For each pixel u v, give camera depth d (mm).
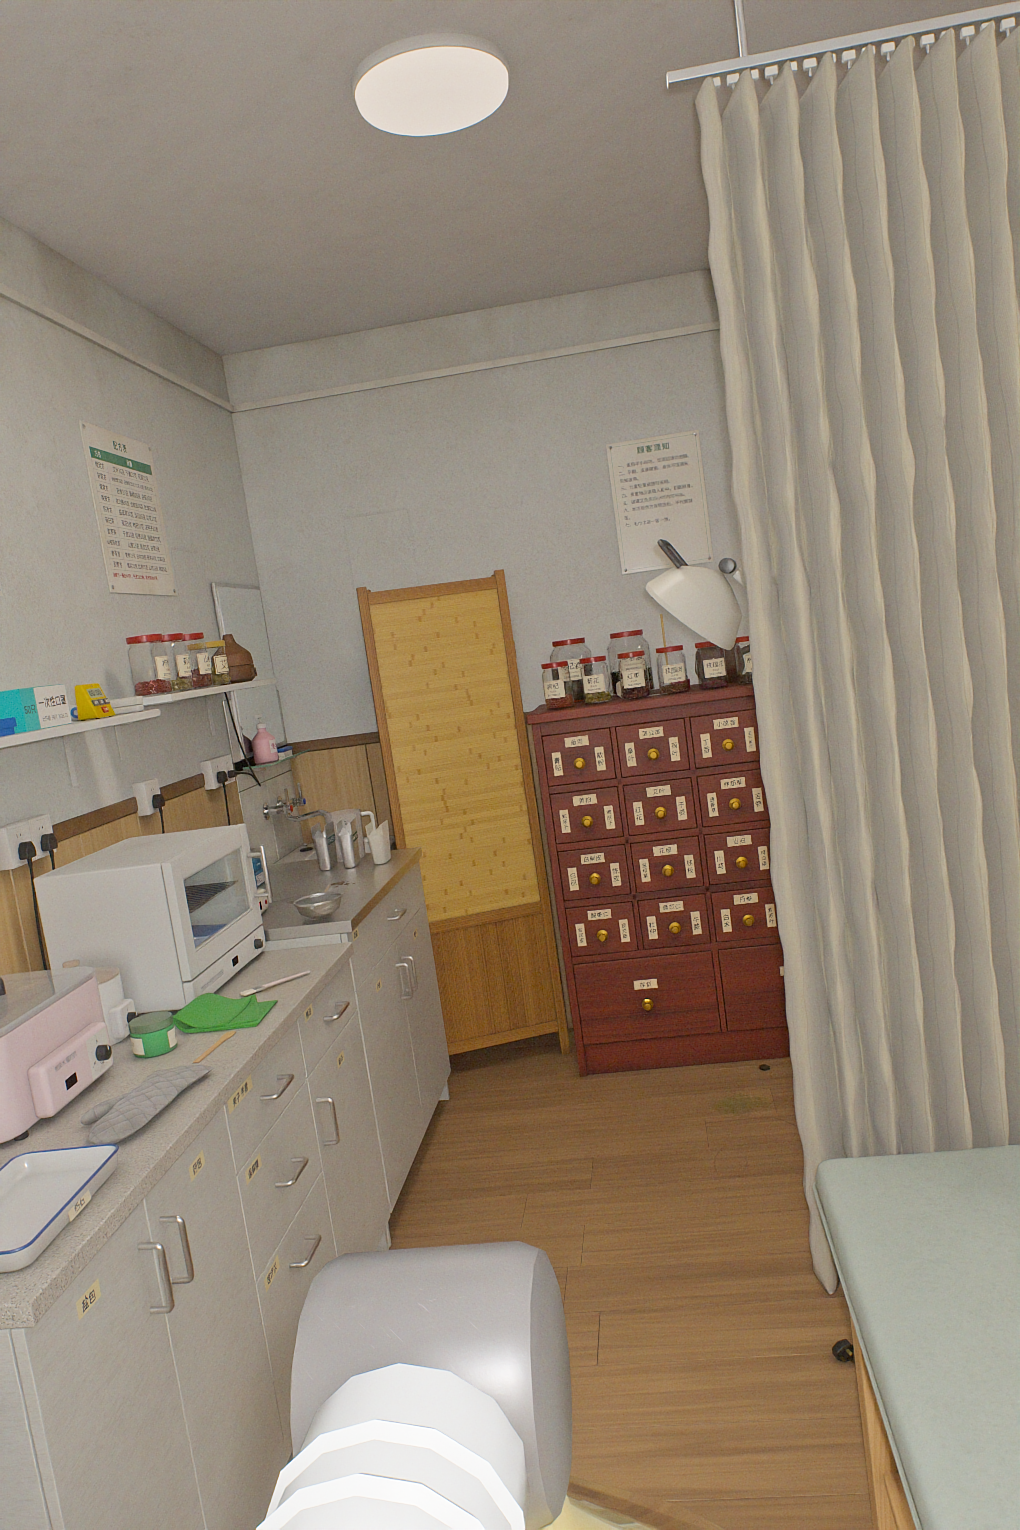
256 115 2308
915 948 1751
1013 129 1636
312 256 3146
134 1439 1490
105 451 2985
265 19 1974
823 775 1771
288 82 2196
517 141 2599
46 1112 1792
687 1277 2520
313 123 2376
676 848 3584
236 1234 1885
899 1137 1898
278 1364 1993
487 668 3763
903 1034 1846
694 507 3879
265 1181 2036
